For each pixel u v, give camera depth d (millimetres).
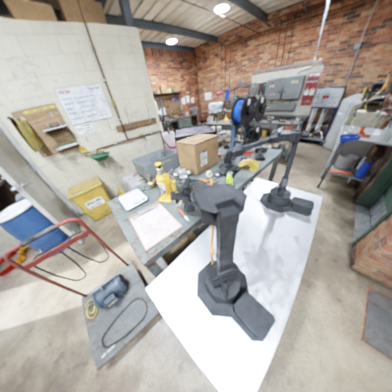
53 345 863
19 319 1004
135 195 963
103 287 956
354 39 2326
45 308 1091
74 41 1336
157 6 2452
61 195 1922
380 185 1380
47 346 855
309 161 2824
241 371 304
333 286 995
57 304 1121
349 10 2147
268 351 328
